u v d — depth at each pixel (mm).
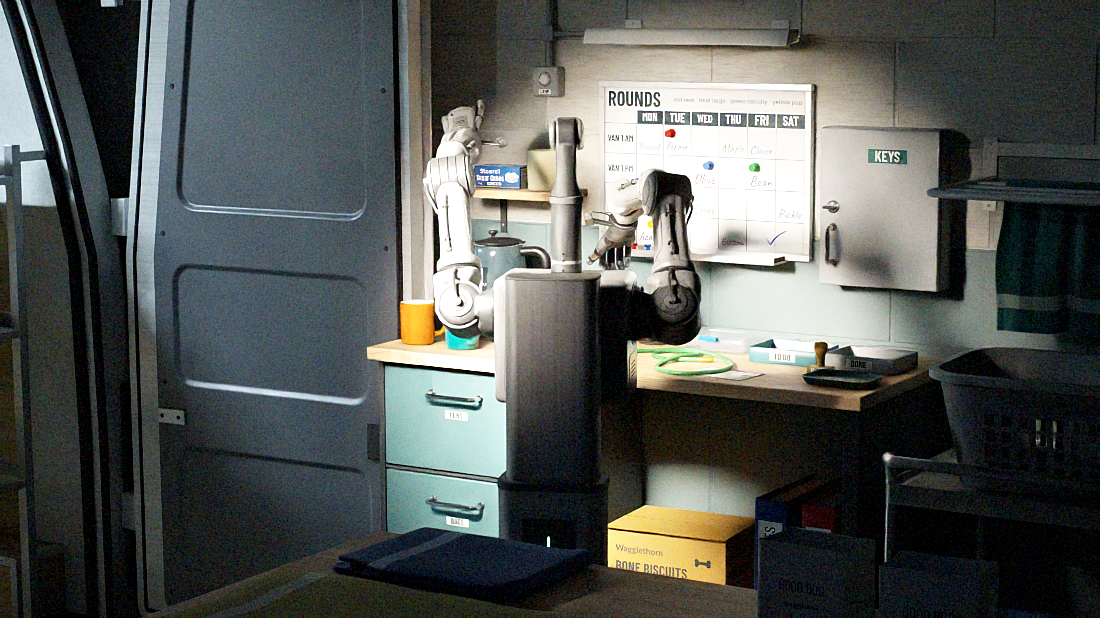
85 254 5584
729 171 4856
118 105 5831
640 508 4964
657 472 5076
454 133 4581
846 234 4654
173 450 5537
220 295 5402
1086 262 4309
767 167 4805
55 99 5487
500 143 4622
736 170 4847
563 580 2968
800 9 4728
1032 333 4542
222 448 5451
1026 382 4007
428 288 5145
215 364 5440
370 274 5141
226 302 5395
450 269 4141
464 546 3077
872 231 4621
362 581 2948
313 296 5251
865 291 4733
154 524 5621
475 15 5182
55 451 5763
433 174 4225
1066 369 4321
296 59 5184
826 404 4244
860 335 4753
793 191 4778
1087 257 4307
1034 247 4372
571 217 4045
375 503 5223
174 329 5485
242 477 5442
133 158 5494
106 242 5620
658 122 4937
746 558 4784
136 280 5541
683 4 4880
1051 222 4336
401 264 5101
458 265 4139
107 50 5826
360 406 5208
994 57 4508
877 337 4732
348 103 5121
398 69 5036
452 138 4567
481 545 3080
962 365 4295
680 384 4414
